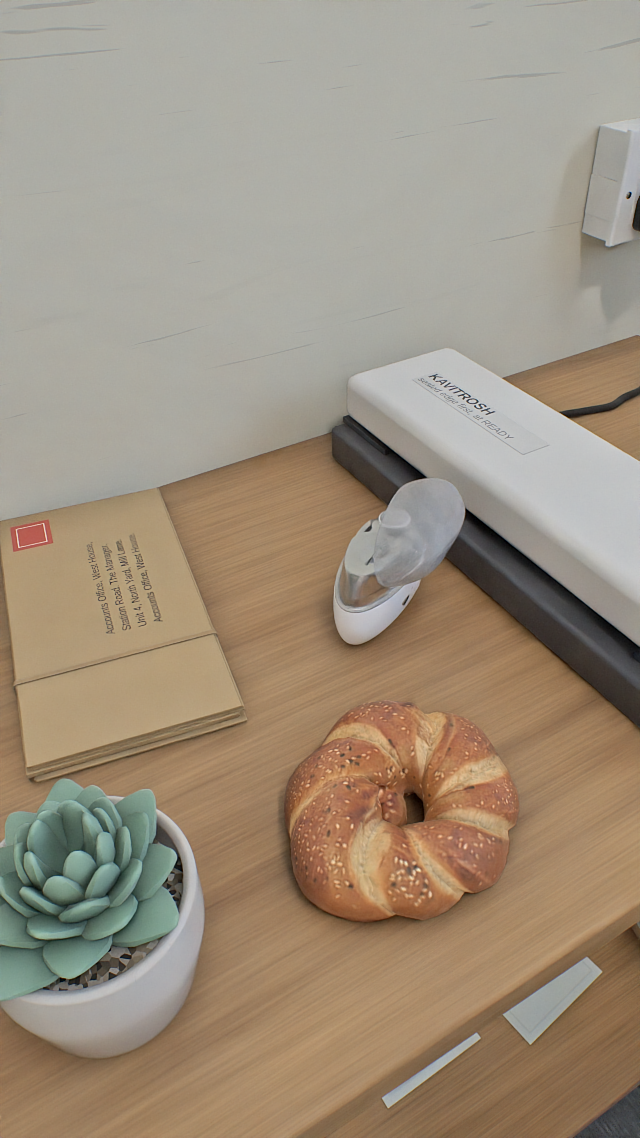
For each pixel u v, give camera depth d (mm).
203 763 429
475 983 342
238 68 497
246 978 345
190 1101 311
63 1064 321
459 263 661
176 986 304
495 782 381
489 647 490
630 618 434
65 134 469
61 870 295
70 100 461
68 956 276
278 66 508
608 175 663
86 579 524
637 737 437
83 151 479
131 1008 289
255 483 627
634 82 652
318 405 667
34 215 484
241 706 444
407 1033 328
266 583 538
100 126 476
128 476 613
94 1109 309
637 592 427
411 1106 773
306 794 378
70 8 438
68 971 270
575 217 697
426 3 533
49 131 464
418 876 350
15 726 451
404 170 591
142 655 472
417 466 567
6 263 490
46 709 442
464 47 563
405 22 533
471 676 473
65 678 459
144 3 454
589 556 450
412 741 396
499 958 350
